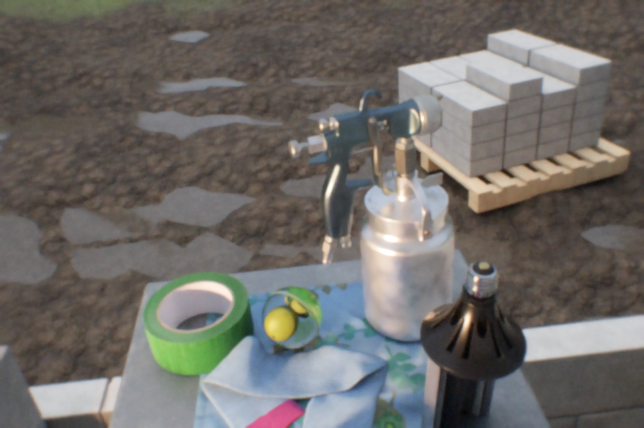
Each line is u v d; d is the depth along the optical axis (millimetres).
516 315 2531
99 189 3564
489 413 533
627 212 3096
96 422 1293
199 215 3382
